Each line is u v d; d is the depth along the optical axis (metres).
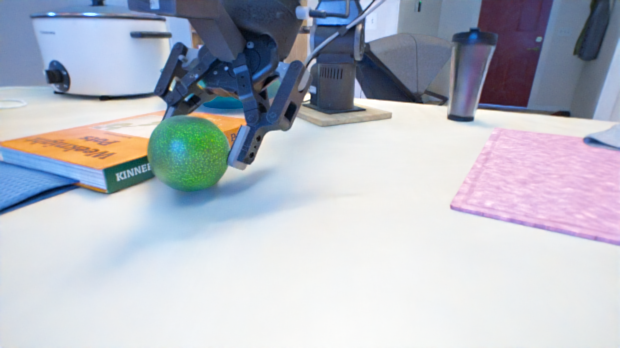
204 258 0.232
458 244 0.251
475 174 0.369
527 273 0.220
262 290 0.203
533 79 5.347
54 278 0.211
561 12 4.922
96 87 0.762
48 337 0.170
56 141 0.387
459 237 0.259
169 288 0.204
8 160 0.382
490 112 0.702
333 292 0.202
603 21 3.847
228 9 0.296
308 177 0.367
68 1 3.974
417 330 0.177
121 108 0.699
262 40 0.309
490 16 5.331
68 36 0.725
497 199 0.312
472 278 0.215
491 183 0.347
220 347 0.166
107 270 0.219
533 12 5.070
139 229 0.265
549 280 0.214
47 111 0.665
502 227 0.274
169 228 0.267
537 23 5.094
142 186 0.341
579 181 0.354
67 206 0.299
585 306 0.194
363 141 0.496
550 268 0.225
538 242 0.254
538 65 5.257
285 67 0.304
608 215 0.286
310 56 0.598
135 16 0.745
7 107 0.680
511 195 0.320
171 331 0.174
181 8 0.230
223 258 0.232
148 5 0.233
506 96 5.594
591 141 0.477
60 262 0.226
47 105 0.720
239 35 0.299
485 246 0.249
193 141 0.267
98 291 0.201
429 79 1.856
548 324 0.181
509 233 0.266
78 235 0.257
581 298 0.200
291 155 0.434
